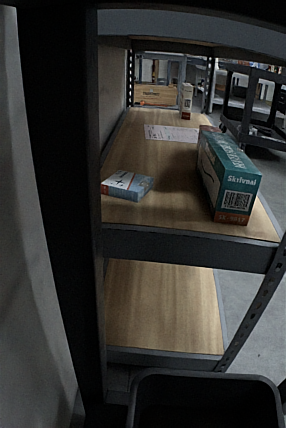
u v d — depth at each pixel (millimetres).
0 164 263
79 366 464
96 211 269
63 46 146
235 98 3896
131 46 1030
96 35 165
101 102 714
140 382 479
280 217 1523
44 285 456
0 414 317
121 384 836
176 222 504
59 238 274
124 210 530
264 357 885
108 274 989
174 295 922
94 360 441
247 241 472
